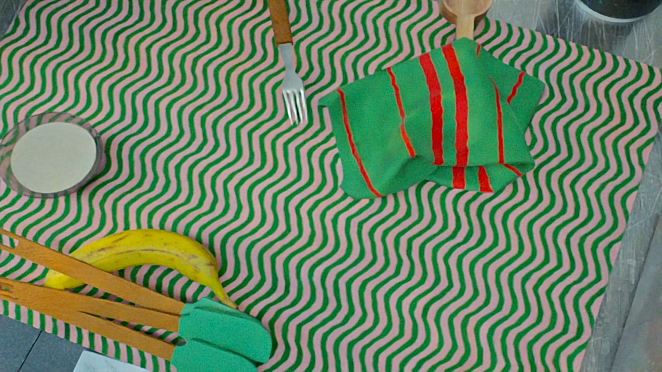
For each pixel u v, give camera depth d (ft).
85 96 2.026
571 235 1.897
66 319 1.802
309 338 1.812
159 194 1.933
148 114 2.008
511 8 2.120
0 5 2.126
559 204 1.924
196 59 2.065
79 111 2.011
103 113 2.009
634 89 2.032
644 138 1.984
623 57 2.067
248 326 1.705
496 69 2.008
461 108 1.926
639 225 1.908
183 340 1.812
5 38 2.087
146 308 1.747
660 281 1.718
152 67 2.056
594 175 1.950
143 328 1.821
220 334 1.726
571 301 1.841
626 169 1.955
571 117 2.005
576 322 1.824
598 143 1.980
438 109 1.921
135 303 1.758
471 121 1.914
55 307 1.799
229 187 1.941
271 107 2.014
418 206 1.922
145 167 1.958
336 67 2.054
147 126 1.996
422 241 1.892
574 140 1.983
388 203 1.925
